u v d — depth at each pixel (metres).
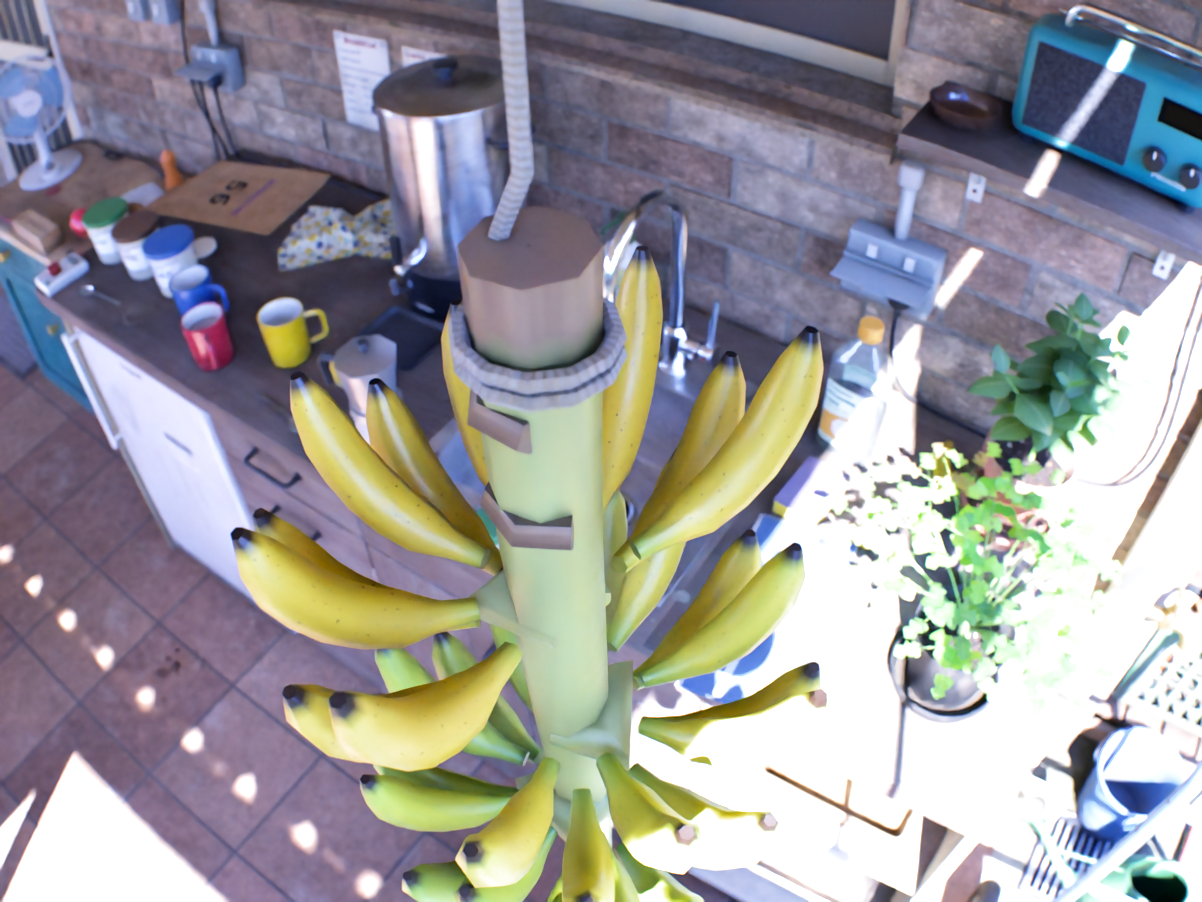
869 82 1.300
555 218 0.346
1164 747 1.781
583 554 0.434
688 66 1.359
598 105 1.503
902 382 1.513
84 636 2.224
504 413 0.366
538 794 0.504
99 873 1.787
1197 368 1.169
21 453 2.679
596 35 1.410
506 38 0.274
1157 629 1.753
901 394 1.502
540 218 0.346
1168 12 0.903
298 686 0.392
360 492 0.477
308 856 1.861
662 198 1.248
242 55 1.923
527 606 0.462
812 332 0.455
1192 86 0.843
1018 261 1.253
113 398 1.953
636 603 0.592
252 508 1.798
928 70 1.151
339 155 1.966
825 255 1.447
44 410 2.814
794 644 1.187
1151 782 1.824
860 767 1.072
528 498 0.398
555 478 0.391
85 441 2.712
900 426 1.453
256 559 0.388
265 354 1.584
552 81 1.522
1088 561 0.912
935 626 1.078
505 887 0.547
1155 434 1.278
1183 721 1.838
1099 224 1.141
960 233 1.286
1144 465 1.326
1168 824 1.840
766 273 1.535
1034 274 1.254
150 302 1.702
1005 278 1.283
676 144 1.469
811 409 0.478
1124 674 1.887
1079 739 2.016
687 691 1.183
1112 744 1.811
